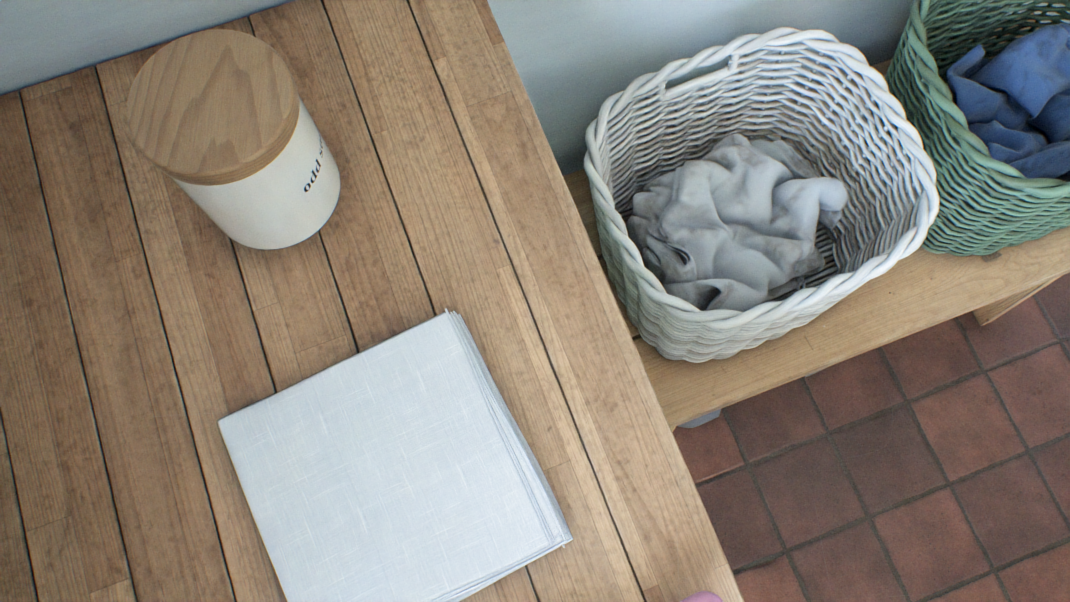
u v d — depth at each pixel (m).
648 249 1.083
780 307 0.917
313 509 0.640
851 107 1.058
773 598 1.497
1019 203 1.006
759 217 1.079
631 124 1.068
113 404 0.681
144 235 0.723
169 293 0.708
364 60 0.770
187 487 0.661
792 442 1.575
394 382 0.668
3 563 0.646
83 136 0.751
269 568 0.643
